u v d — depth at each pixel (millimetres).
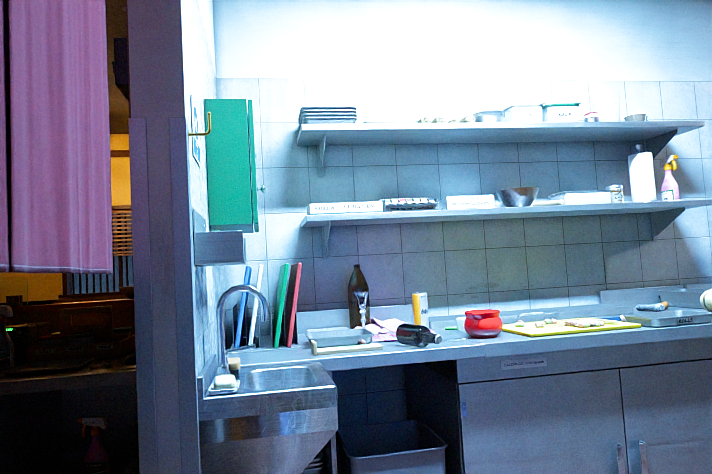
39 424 1928
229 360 1438
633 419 1753
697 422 1793
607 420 1736
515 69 2496
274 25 2312
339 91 2340
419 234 2355
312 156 2298
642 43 2627
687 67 2661
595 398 1735
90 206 988
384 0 2409
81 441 2150
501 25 2501
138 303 1126
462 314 2310
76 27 968
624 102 2584
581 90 2548
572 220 2489
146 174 1148
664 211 2482
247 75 2275
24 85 725
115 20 3490
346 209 2094
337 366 1553
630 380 1761
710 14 2709
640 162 2389
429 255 2356
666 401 1778
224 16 2277
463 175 2412
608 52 2590
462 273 2376
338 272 2280
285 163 2275
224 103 1642
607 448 1729
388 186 2347
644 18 2639
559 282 2454
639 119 2375
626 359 1764
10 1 680
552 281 2449
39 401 1937
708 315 1806
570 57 2551
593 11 2592
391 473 1622
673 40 2659
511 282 2414
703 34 2693
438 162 2396
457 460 1696
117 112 5363
